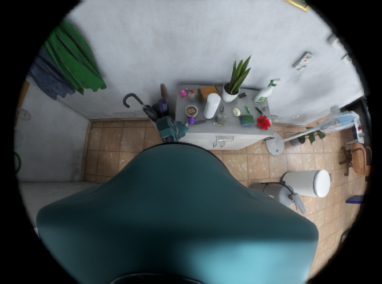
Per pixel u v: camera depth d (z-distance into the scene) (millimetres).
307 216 1435
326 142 1725
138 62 719
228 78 882
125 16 403
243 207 67
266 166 1589
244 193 87
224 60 715
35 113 687
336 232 1330
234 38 550
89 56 562
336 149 1710
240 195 82
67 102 1055
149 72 821
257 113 908
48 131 877
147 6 375
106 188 79
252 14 397
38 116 729
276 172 1575
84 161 1467
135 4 353
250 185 1517
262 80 860
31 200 323
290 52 558
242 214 59
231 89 802
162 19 451
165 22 469
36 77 410
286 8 311
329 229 1360
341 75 555
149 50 634
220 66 769
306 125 1767
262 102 933
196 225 52
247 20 434
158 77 880
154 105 1120
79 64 501
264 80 857
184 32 531
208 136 966
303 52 524
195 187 73
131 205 57
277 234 50
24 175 553
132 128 1627
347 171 1533
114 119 1596
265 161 1603
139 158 97
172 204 60
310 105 1092
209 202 65
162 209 57
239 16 421
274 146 1620
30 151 649
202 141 1126
